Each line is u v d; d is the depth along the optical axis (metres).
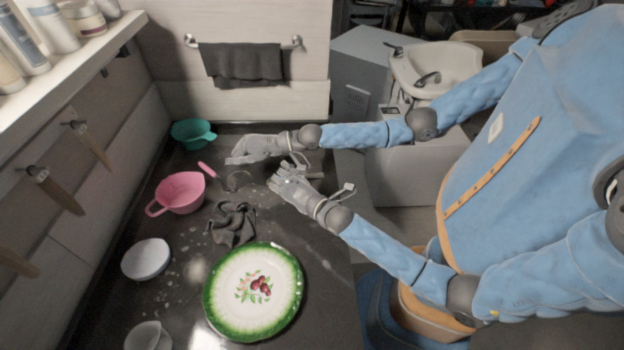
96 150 0.585
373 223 1.819
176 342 0.547
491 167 0.498
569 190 0.351
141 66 0.838
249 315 0.577
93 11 0.517
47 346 0.498
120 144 0.716
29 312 0.466
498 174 0.472
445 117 0.649
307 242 0.709
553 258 0.332
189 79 0.907
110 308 0.587
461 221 0.549
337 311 0.595
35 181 0.452
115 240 0.666
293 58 0.872
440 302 0.498
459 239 0.544
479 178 0.526
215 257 0.674
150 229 0.723
